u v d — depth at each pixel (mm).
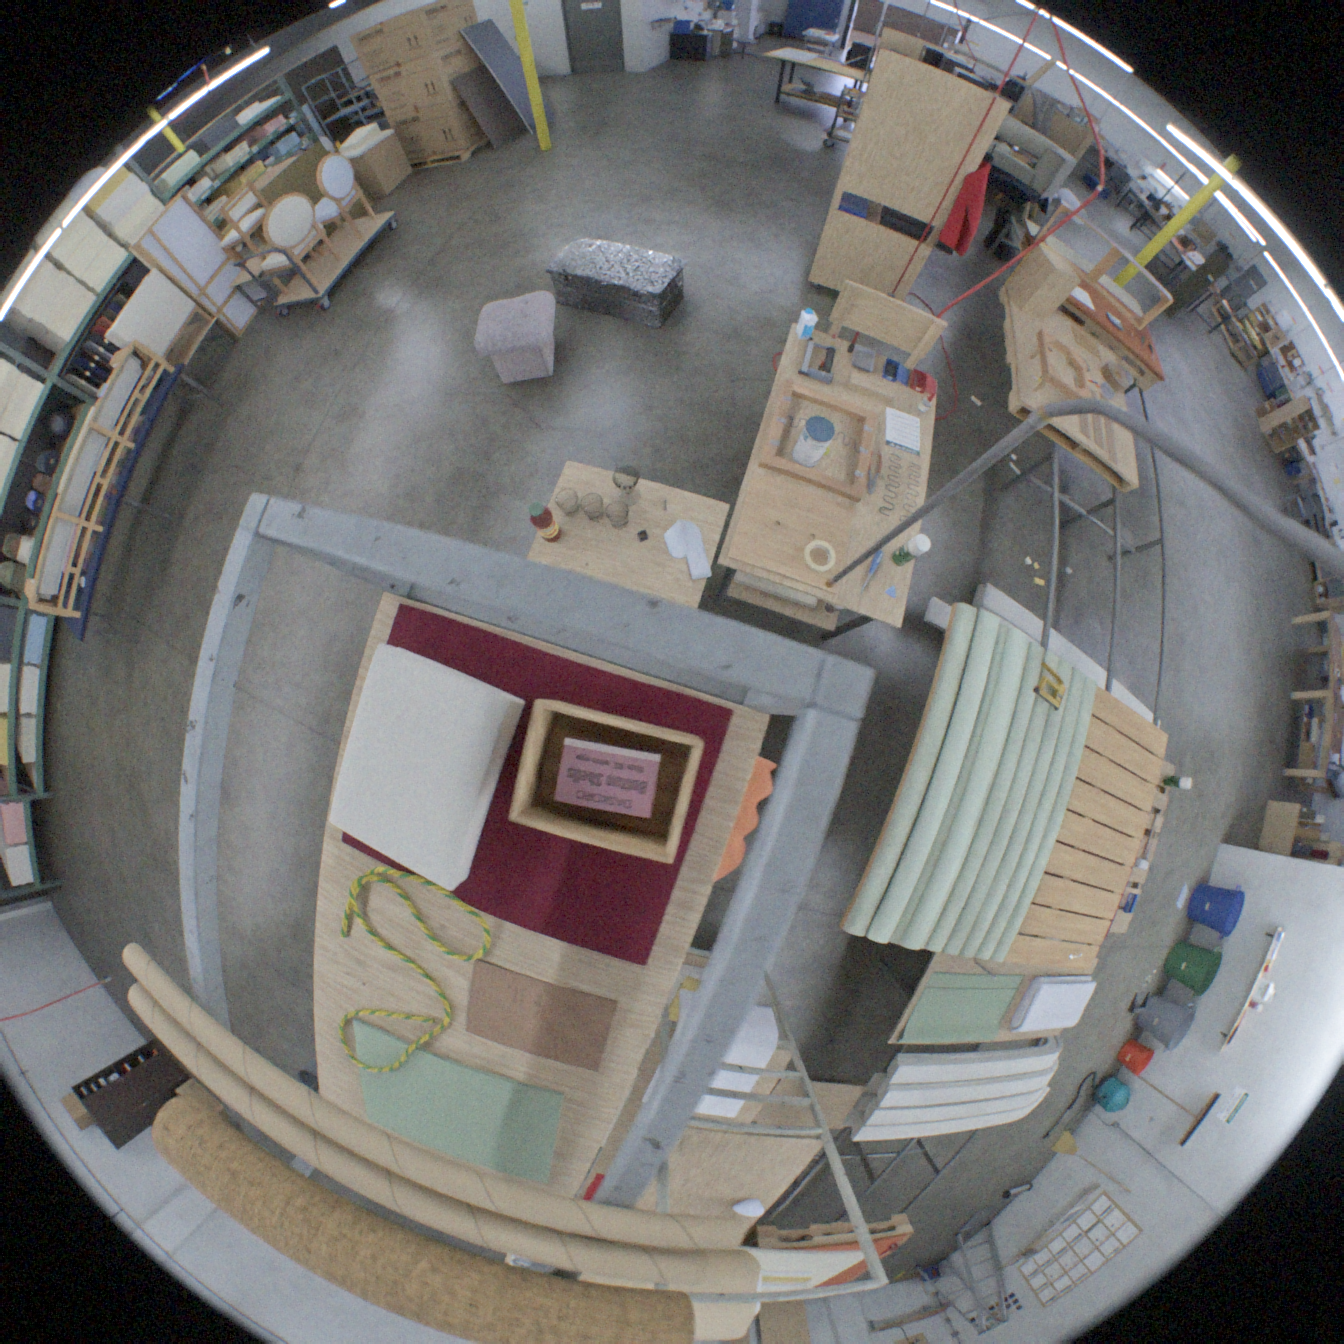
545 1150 616
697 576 1667
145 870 2372
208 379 2626
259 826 2411
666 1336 177
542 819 565
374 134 1936
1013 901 1576
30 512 1568
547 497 2514
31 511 1601
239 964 2344
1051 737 1613
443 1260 247
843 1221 2198
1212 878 2314
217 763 371
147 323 1467
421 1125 618
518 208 2679
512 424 2542
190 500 2547
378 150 2123
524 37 1139
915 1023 1746
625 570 1681
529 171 2724
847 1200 691
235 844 2401
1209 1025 1450
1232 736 2425
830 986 2365
